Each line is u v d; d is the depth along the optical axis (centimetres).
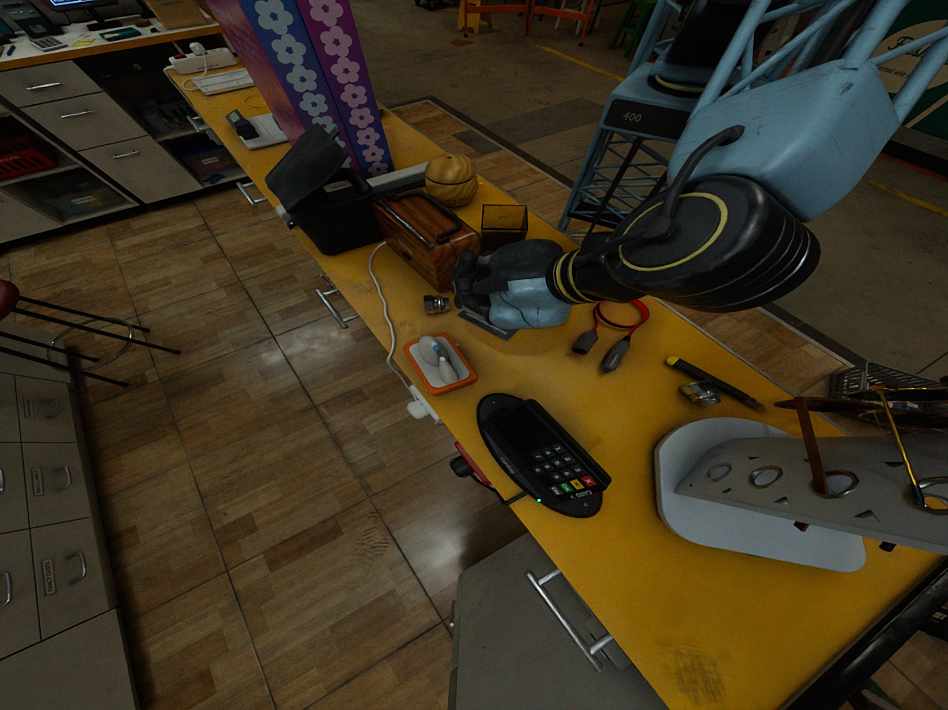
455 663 64.6
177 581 116.1
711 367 47.5
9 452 110.5
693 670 31.2
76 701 86.0
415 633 108.1
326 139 45.6
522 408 37.4
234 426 144.5
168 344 166.7
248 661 105.1
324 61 49.4
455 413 44.4
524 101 292.8
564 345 49.6
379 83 314.7
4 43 147.8
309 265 193.6
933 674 101.6
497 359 48.6
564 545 36.5
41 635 88.7
